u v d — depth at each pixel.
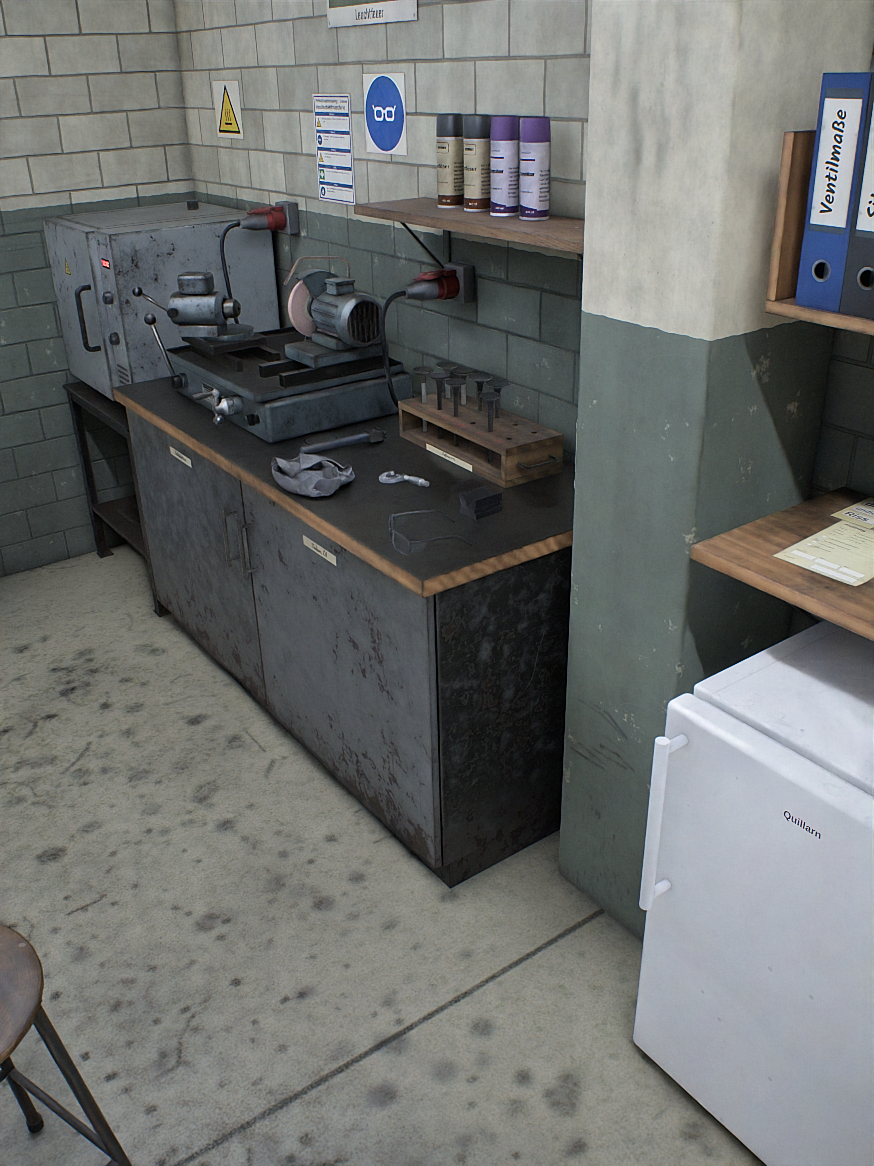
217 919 2.311
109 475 4.023
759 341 1.675
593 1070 1.939
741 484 1.789
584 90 2.109
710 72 1.449
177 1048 2.001
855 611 1.446
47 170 3.481
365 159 2.833
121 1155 1.575
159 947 2.238
